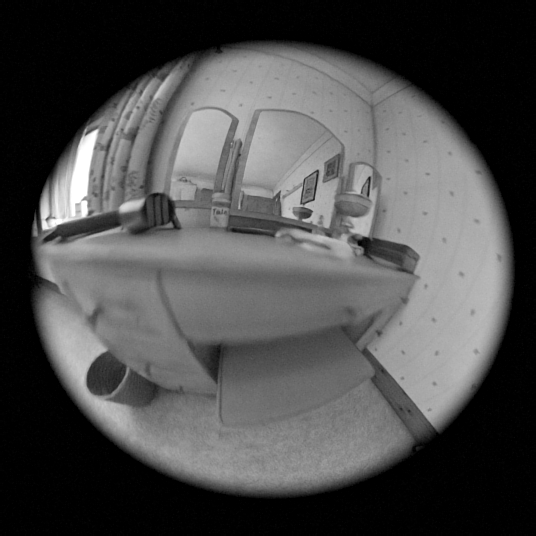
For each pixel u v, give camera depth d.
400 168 0.289
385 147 0.305
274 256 0.089
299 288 0.115
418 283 0.313
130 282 0.067
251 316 0.117
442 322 0.161
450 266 0.162
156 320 0.091
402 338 0.329
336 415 0.230
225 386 0.152
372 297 0.178
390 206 0.437
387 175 0.389
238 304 0.106
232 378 0.171
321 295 0.128
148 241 0.083
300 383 0.176
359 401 0.271
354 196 0.225
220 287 0.094
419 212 0.279
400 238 0.411
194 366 0.150
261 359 0.225
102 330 0.069
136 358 0.117
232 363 0.207
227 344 0.260
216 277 0.085
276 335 0.143
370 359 0.457
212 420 0.188
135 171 0.169
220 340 0.125
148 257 0.056
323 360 0.243
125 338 0.089
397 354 0.319
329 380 0.182
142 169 0.189
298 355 0.254
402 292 0.278
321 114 0.255
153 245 0.071
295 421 0.229
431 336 0.190
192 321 0.103
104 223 0.076
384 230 0.507
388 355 0.366
